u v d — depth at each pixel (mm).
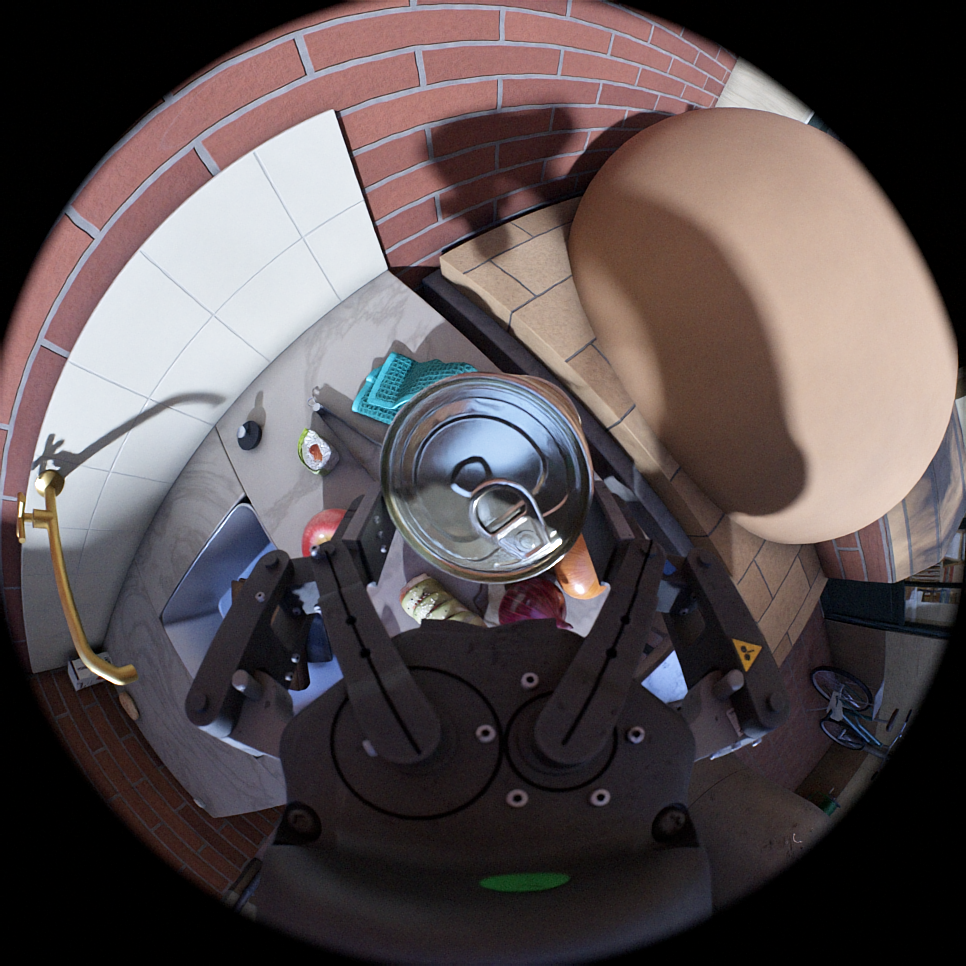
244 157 118
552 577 362
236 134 90
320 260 317
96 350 127
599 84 190
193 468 381
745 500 328
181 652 346
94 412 163
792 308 157
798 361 177
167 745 288
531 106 230
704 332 252
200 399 329
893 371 88
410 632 63
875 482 154
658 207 225
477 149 290
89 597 247
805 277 130
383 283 419
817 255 108
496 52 113
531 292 436
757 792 118
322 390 394
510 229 459
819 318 138
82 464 172
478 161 316
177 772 272
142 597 347
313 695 506
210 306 240
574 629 352
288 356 403
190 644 381
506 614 298
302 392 395
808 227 99
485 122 241
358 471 379
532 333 431
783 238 128
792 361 182
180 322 217
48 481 110
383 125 185
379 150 220
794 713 1018
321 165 189
